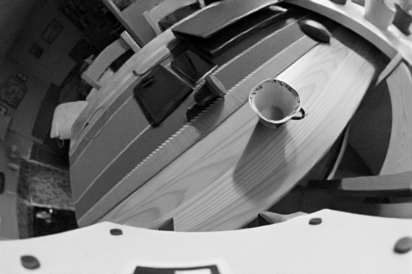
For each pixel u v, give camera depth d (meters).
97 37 2.194
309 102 0.229
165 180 0.273
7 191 0.492
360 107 0.287
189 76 0.343
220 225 0.209
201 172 0.255
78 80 2.192
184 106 0.323
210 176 0.247
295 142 0.216
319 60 0.249
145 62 0.478
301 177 0.194
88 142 0.434
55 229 0.449
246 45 0.336
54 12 1.194
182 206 0.242
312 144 0.204
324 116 0.210
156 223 0.085
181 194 0.252
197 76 0.333
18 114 1.096
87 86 1.612
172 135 0.305
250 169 0.228
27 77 1.447
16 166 0.761
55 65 2.042
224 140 0.263
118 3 2.049
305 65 0.258
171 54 0.426
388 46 0.112
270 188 0.206
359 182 0.164
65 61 2.184
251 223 0.489
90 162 0.388
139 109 0.379
